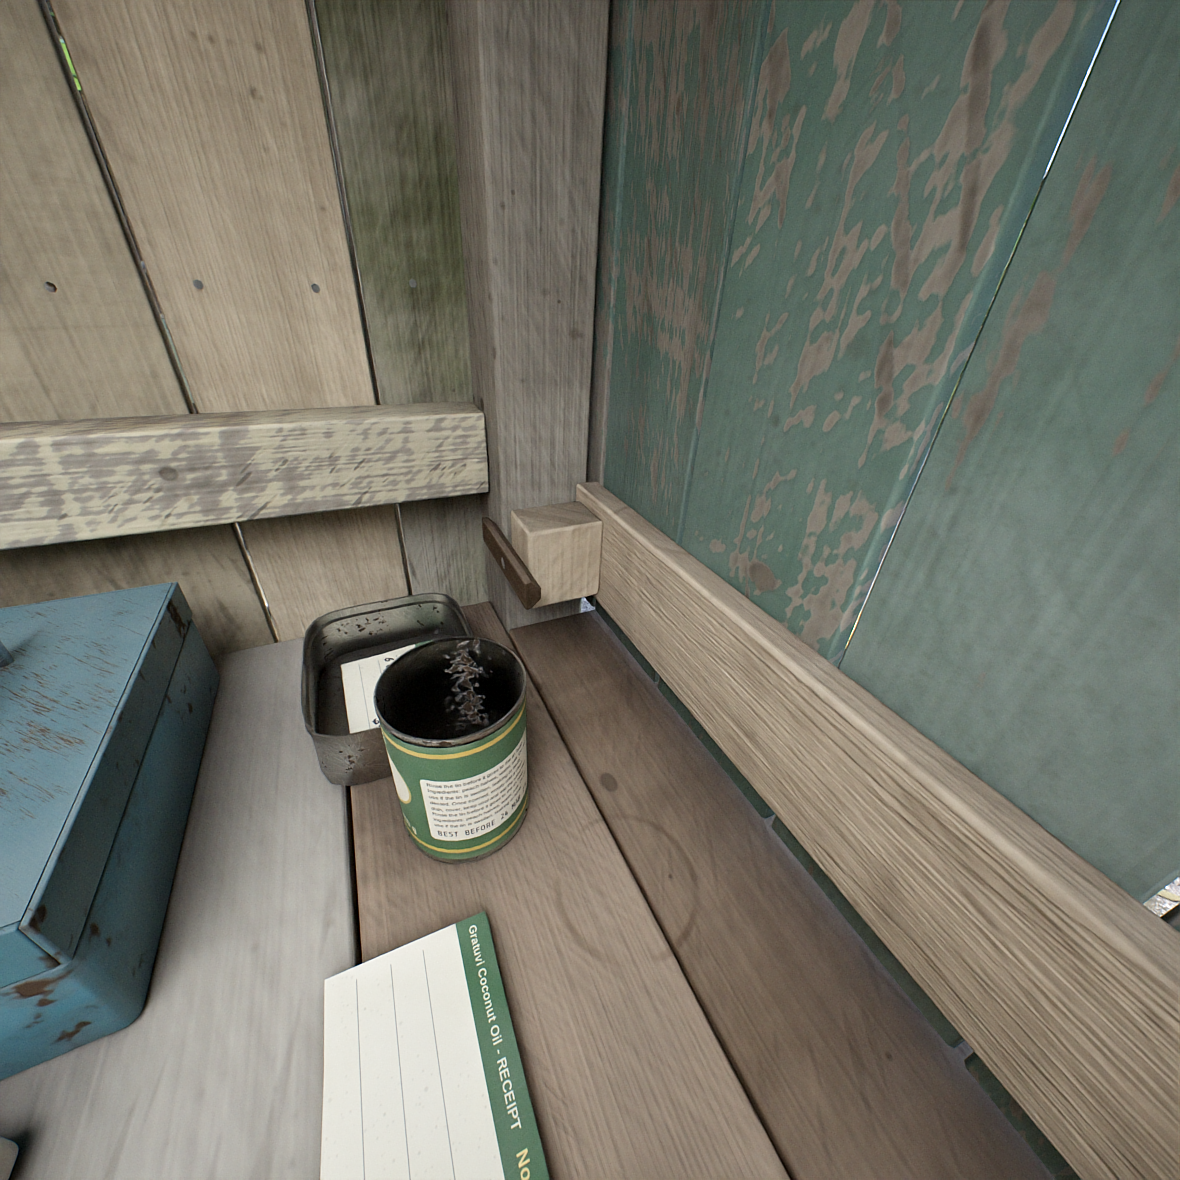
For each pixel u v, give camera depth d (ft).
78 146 0.897
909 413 0.586
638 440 1.156
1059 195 0.437
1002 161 0.465
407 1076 0.659
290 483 1.174
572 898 0.884
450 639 0.951
